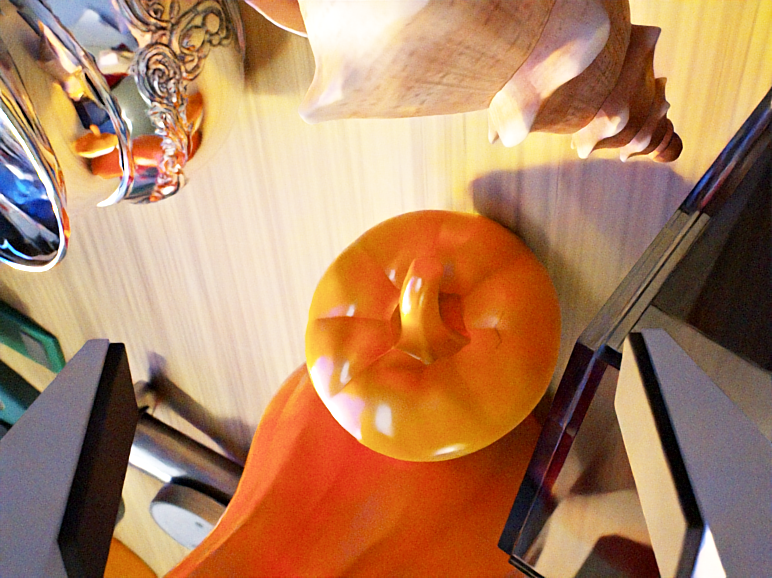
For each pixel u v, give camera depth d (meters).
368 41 0.163
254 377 0.426
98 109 0.249
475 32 0.161
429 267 0.242
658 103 0.190
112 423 0.131
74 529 0.115
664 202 0.235
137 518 0.670
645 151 0.196
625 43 0.182
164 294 0.427
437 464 0.274
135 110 0.252
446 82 0.172
